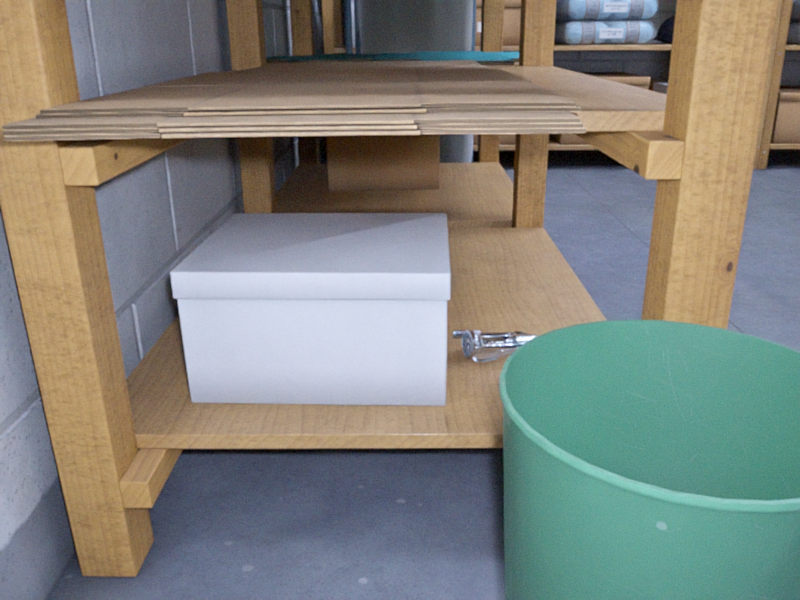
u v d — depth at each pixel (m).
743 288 1.546
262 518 0.834
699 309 0.626
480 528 0.813
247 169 1.474
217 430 0.755
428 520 0.827
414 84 0.708
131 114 0.531
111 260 0.880
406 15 2.239
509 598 0.500
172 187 1.109
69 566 0.759
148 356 0.931
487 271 1.240
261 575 0.746
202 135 0.492
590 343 0.562
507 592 0.506
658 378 0.573
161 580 0.739
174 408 0.801
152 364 0.908
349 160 1.849
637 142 0.606
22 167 0.588
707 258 0.609
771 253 1.783
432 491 0.880
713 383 0.556
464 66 1.194
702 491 0.583
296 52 2.142
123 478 0.705
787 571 0.364
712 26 0.542
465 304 1.093
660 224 0.636
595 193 2.451
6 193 0.596
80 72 0.796
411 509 0.847
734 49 0.548
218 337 0.781
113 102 0.573
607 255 1.782
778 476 0.528
